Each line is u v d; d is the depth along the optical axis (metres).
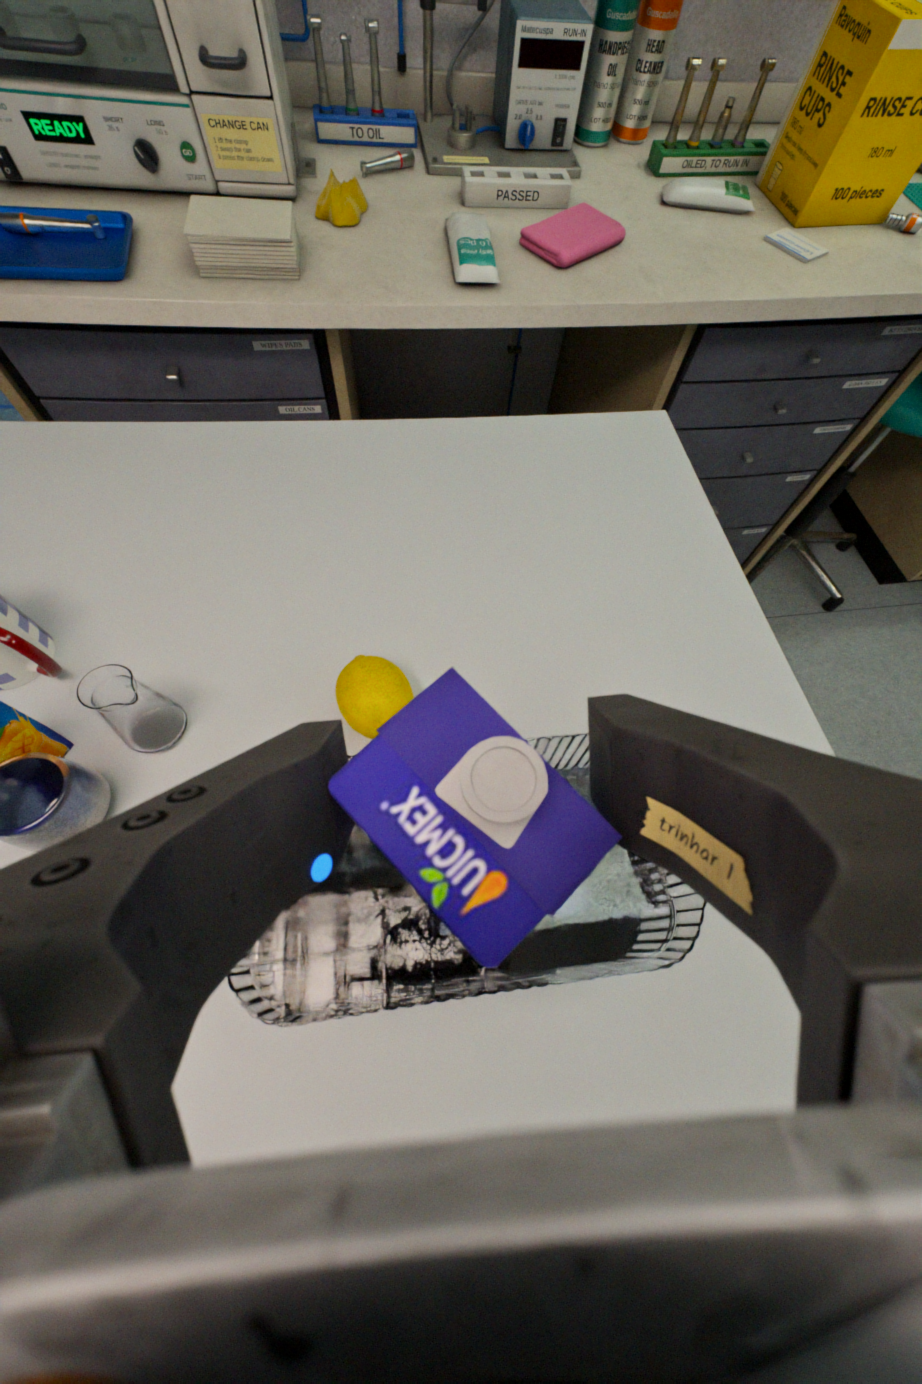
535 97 0.856
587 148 0.960
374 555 0.651
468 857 0.092
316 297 0.687
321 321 0.700
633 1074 0.419
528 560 0.665
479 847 0.093
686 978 0.453
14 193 0.739
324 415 0.878
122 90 0.682
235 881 0.079
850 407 1.029
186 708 0.536
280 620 0.595
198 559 0.627
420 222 0.798
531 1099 0.406
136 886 0.059
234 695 0.547
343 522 0.672
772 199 0.902
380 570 0.640
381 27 0.896
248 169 0.753
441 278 0.732
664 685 0.591
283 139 0.732
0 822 0.432
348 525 0.671
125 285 0.664
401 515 0.686
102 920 0.052
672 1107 0.411
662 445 0.789
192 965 0.070
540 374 1.442
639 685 0.589
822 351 0.912
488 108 0.980
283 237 0.660
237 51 0.665
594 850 0.092
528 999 0.437
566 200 0.840
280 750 0.097
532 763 0.088
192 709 0.536
